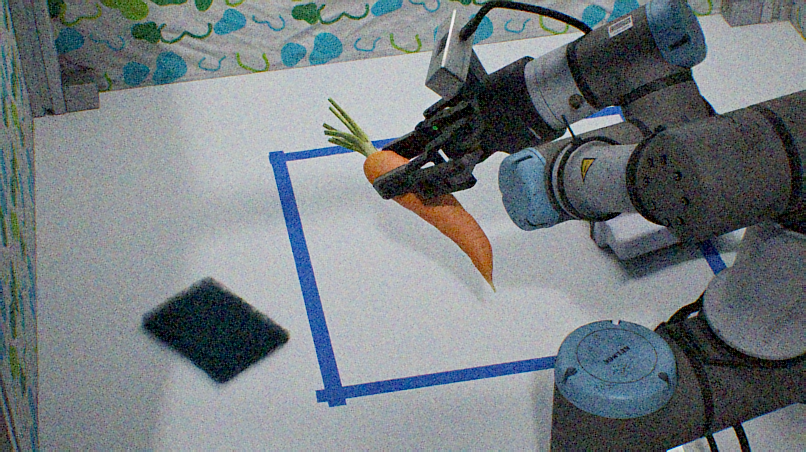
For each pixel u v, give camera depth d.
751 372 1.087
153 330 1.433
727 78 1.773
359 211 1.578
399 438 1.310
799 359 1.083
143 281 1.492
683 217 0.916
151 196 1.608
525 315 1.438
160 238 1.548
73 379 1.380
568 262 1.502
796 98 0.942
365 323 1.434
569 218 1.112
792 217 0.947
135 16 1.727
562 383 1.073
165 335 1.412
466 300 1.458
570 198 1.082
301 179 1.627
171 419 1.336
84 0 1.701
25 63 1.691
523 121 1.203
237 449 1.304
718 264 1.494
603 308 1.444
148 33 1.744
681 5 1.160
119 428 1.328
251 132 1.703
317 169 1.642
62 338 1.426
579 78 1.180
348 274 1.494
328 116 1.726
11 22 1.646
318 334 1.422
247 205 1.591
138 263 1.516
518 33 1.852
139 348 1.413
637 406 1.049
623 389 1.049
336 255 1.519
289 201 1.595
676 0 1.154
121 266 1.512
